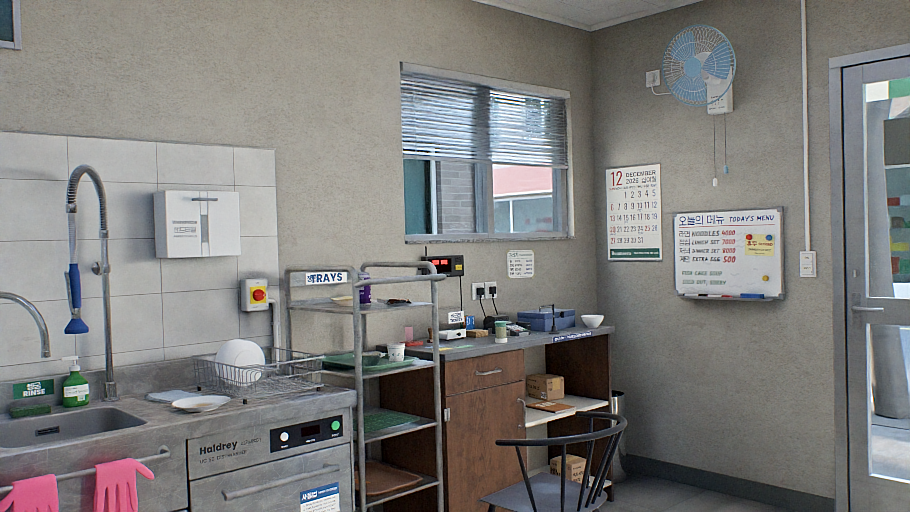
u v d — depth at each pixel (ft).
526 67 14.295
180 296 9.804
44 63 8.764
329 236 11.358
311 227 11.150
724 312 13.660
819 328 12.442
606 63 15.340
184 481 7.706
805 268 12.516
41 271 8.714
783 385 12.918
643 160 14.787
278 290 10.754
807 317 12.578
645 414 14.971
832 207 12.206
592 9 14.424
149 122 9.570
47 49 8.786
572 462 13.290
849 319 12.126
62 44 8.893
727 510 12.939
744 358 13.414
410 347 11.519
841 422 12.229
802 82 12.494
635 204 14.944
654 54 14.518
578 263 15.328
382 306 9.952
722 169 13.585
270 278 10.670
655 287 14.695
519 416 11.801
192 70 9.946
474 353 11.100
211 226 9.667
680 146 14.184
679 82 13.217
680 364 14.357
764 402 13.175
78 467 7.032
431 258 12.529
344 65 11.544
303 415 8.588
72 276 8.048
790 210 12.718
